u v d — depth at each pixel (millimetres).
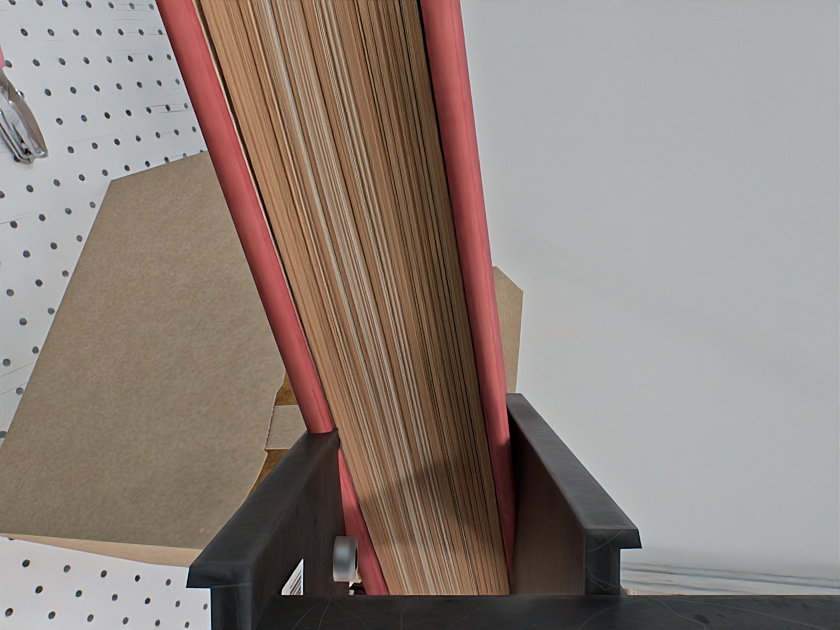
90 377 511
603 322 659
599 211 622
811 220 547
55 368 535
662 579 710
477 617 53
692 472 673
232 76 72
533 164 634
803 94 519
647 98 569
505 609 54
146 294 523
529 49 598
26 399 534
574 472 74
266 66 72
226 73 71
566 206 634
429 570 114
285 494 66
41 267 563
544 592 77
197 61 68
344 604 55
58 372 531
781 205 553
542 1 579
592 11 564
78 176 601
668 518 704
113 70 643
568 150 615
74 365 526
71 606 556
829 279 556
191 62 68
